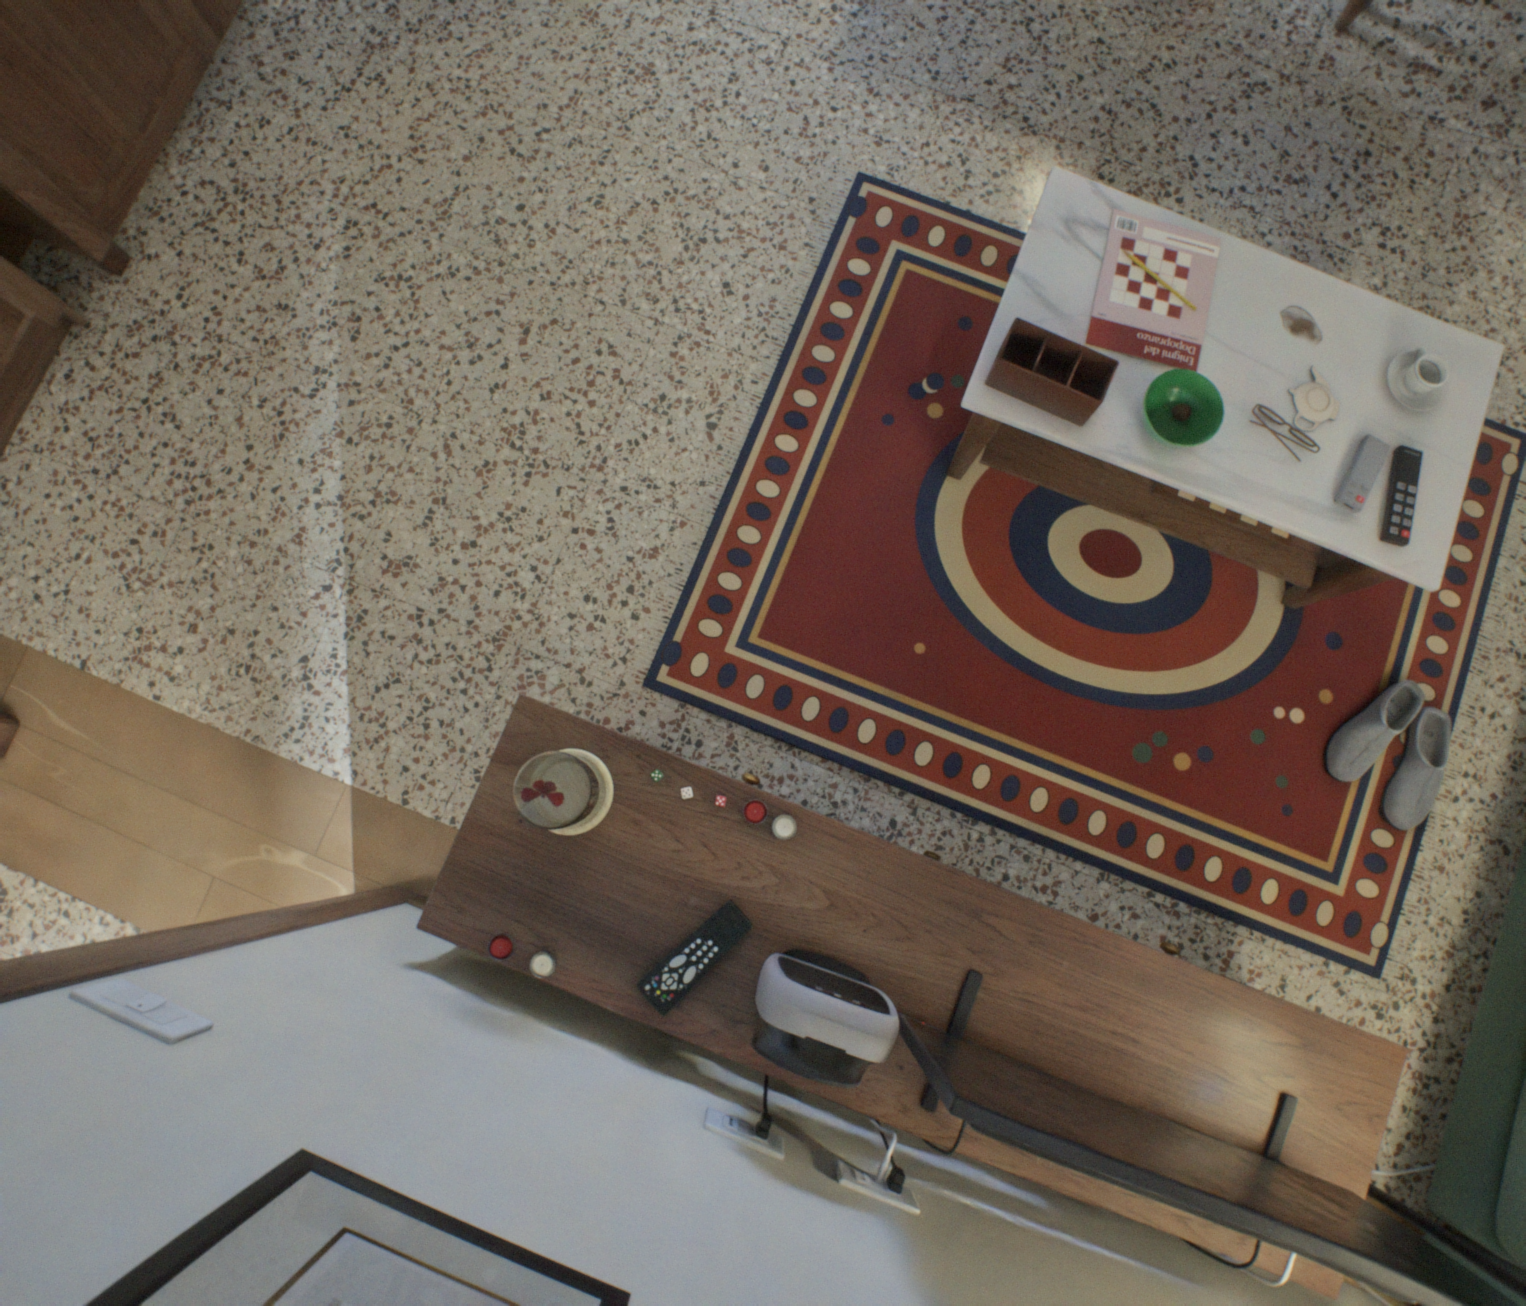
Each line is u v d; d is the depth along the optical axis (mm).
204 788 2052
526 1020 1499
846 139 2279
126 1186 696
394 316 2208
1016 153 2277
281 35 2315
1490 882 2037
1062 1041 1508
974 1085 1123
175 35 2070
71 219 1988
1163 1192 1011
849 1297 990
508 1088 1198
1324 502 1689
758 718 2074
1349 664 2099
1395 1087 1498
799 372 2188
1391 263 2245
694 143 2275
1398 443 1706
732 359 2197
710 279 2225
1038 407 1705
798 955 1519
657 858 1545
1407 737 2064
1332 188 2272
